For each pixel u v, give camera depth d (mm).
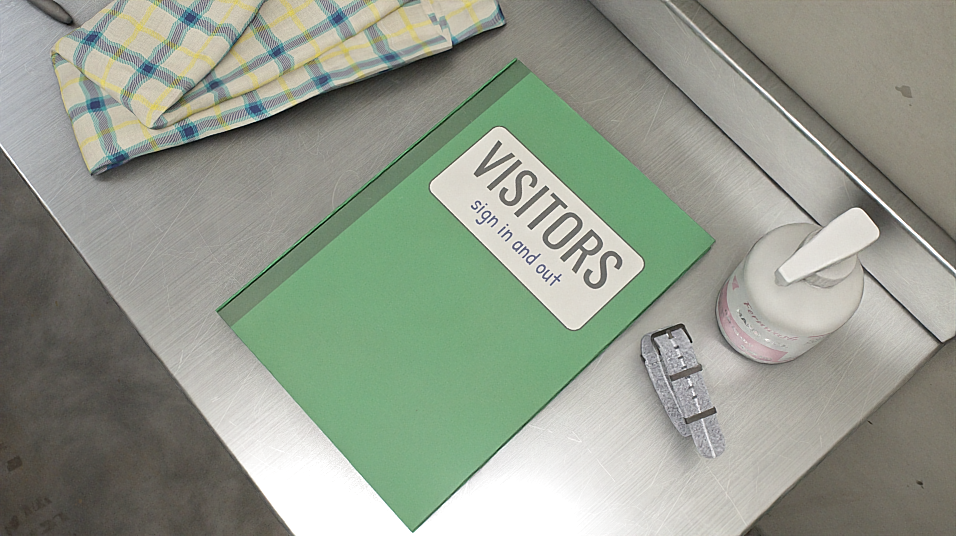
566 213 696
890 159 623
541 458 658
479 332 668
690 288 696
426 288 679
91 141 720
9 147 737
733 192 719
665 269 682
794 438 660
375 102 747
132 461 1551
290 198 721
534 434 663
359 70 730
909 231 624
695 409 619
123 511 1526
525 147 713
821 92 636
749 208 715
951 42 515
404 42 748
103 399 1584
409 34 753
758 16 637
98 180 728
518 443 661
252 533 1513
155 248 710
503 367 660
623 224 693
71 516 1525
